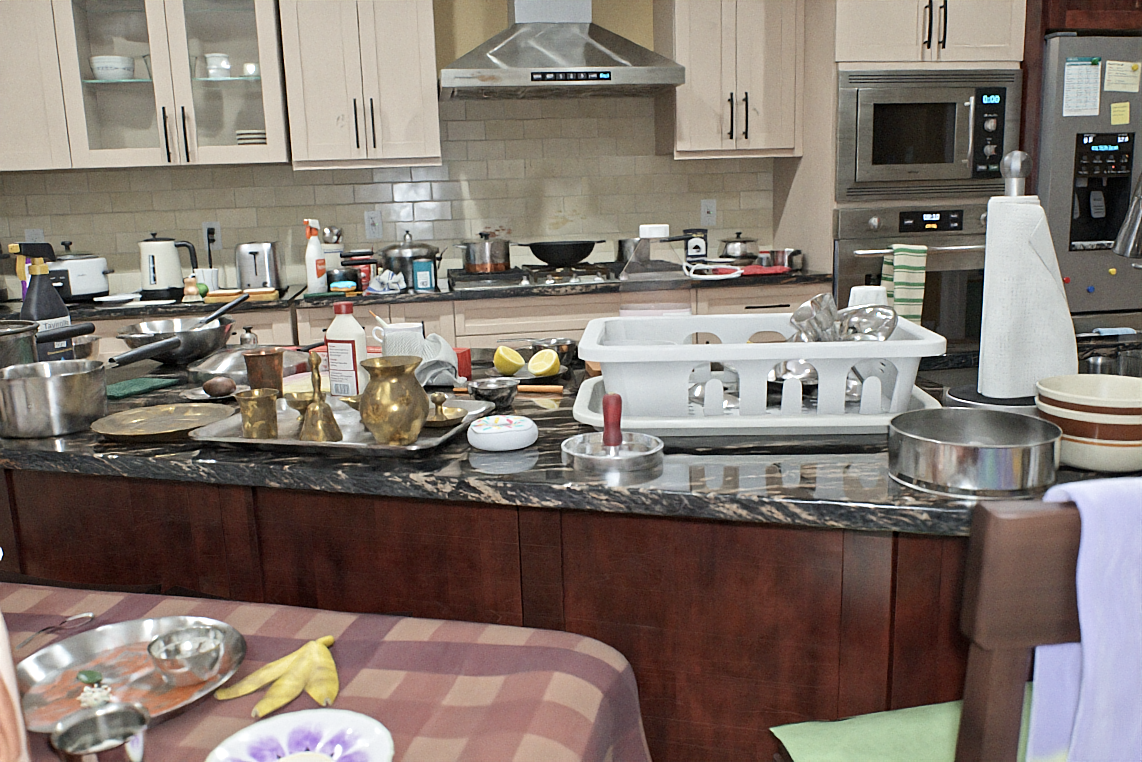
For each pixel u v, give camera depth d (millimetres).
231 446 1246
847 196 3550
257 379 1490
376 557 1460
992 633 637
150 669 988
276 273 3515
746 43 3672
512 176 3940
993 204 1284
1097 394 1108
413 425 1220
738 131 3733
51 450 1278
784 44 3697
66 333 1702
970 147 3528
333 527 1473
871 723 1056
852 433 1224
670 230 4096
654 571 1325
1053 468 964
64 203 3676
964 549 1236
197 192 3750
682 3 3602
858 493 986
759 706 1319
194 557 1569
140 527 1591
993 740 664
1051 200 3529
